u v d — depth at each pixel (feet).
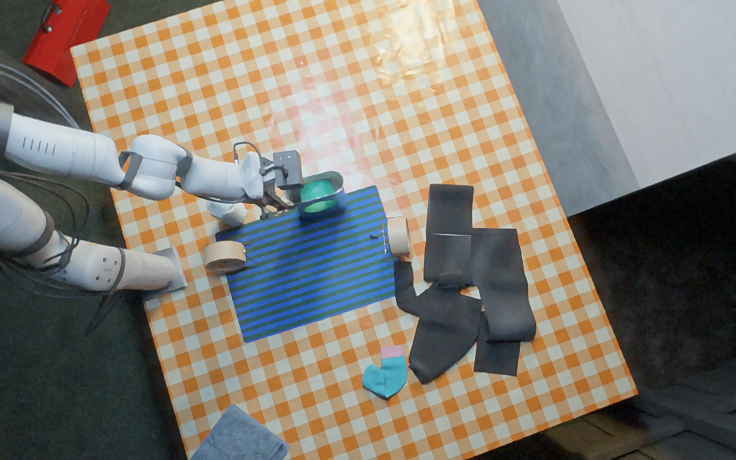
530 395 3.516
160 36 3.863
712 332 6.481
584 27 3.378
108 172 1.920
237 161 2.648
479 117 3.805
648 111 3.047
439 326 3.541
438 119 3.798
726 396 5.063
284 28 3.887
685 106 2.742
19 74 1.918
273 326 3.552
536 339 3.572
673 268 6.594
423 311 3.517
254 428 3.408
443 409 3.494
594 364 3.553
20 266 2.298
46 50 6.255
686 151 2.852
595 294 3.624
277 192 3.700
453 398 3.506
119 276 2.731
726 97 2.460
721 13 2.326
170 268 3.463
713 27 2.394
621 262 6.596
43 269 2.403
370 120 3.789
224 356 3.525
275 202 2.888
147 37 3.860
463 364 3.540
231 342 3.540
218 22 3.886
